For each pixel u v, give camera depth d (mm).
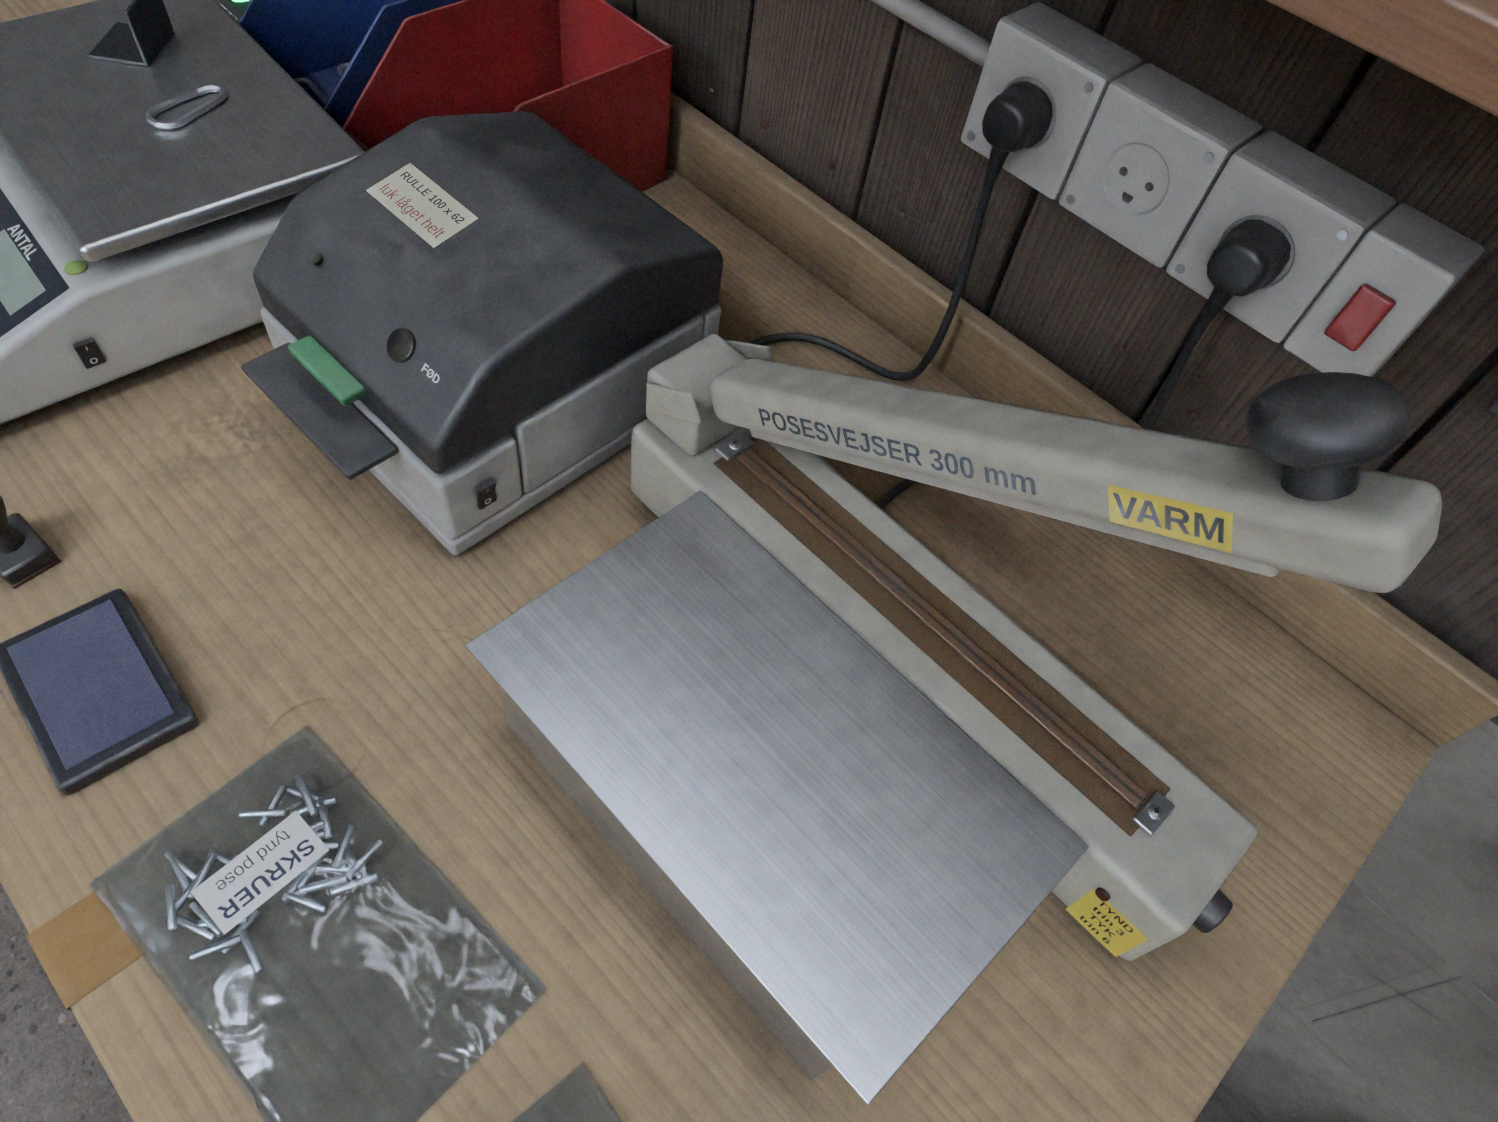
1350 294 537
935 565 594
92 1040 471
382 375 573
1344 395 326
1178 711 641
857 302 826
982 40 653
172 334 686
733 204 876
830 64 775
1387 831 775
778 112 843
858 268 804
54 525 628
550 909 527
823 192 855
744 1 806
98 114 689
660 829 481
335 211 599
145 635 579
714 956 508
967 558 693
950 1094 498
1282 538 347
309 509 656
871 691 537
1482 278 530
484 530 643
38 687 552
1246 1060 1087
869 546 595
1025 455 420
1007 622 576
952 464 454
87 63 721
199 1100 461
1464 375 561
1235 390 670
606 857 546
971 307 756
